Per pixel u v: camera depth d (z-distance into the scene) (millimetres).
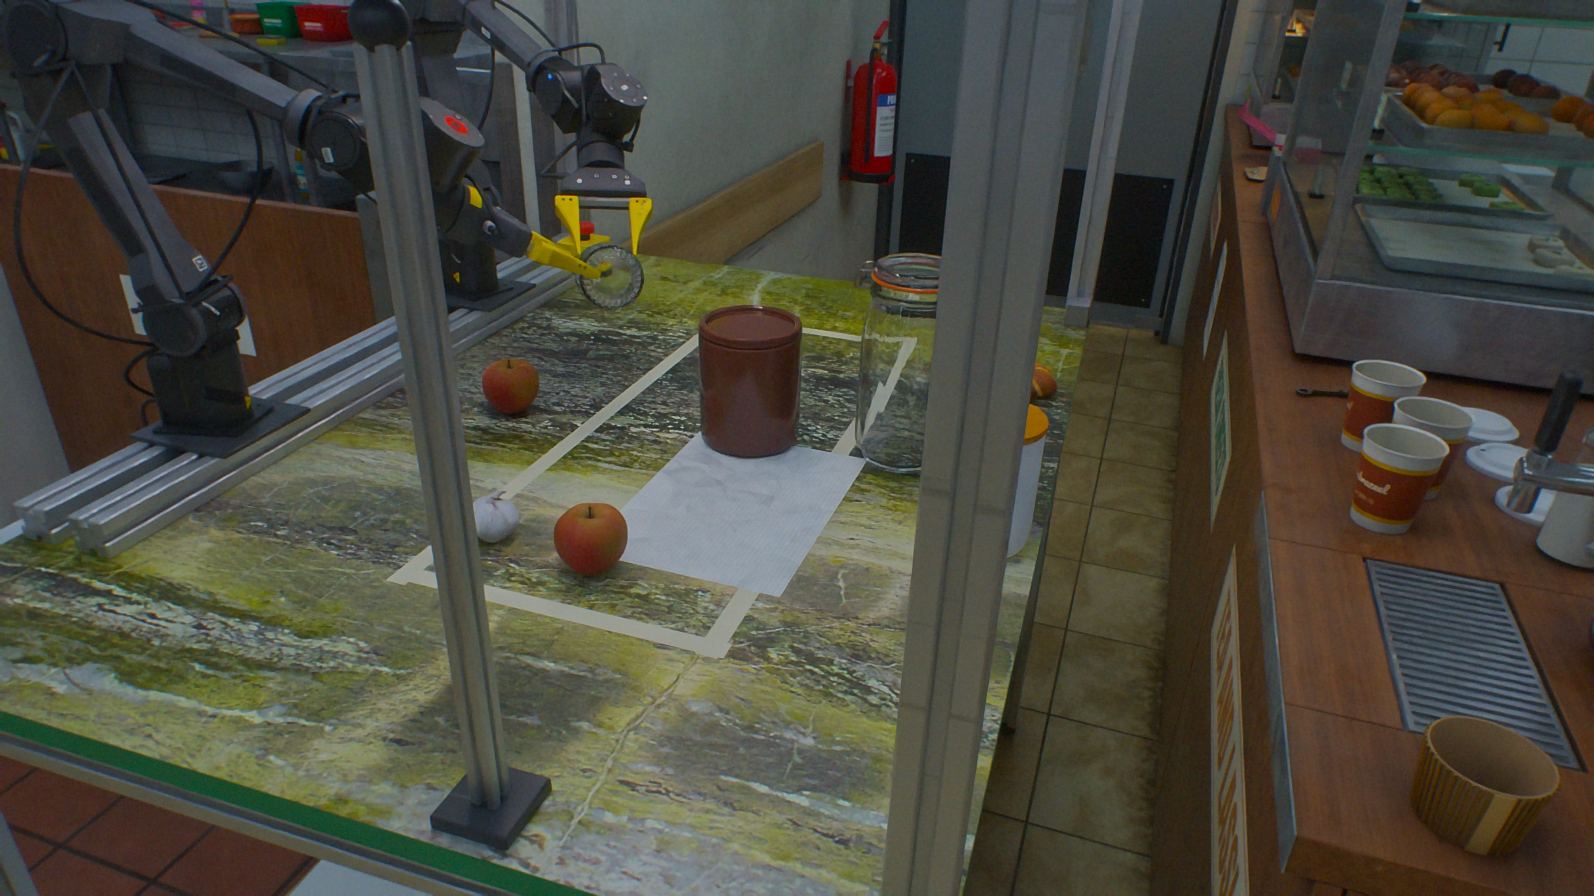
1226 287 2360
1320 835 683
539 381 1380
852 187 3797
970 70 379
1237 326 1935
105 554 976
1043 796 1913
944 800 536
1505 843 669
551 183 1943
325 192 4733
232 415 1118
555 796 734
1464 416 1083
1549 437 768
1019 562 1023
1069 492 2947
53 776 1882
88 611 907
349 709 807
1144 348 3981
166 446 1095
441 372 571
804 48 3061
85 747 779
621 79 1214
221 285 1086
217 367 1090
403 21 485
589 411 1302
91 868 1707
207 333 1065
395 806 721
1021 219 396
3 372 2169
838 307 1680
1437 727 706
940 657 508
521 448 1206
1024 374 423
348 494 1100
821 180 3367
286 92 970
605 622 915
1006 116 390
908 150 4091
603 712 813
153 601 923
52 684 822
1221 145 3665
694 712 816
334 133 955
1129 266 3991
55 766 826
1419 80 1729
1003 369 425
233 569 971
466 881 731
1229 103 3600
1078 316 1624
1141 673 2238
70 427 2244
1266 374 1397
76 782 1871
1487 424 1248
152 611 910
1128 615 2426
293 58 4027
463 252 1500
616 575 981
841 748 785
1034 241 398
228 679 834
